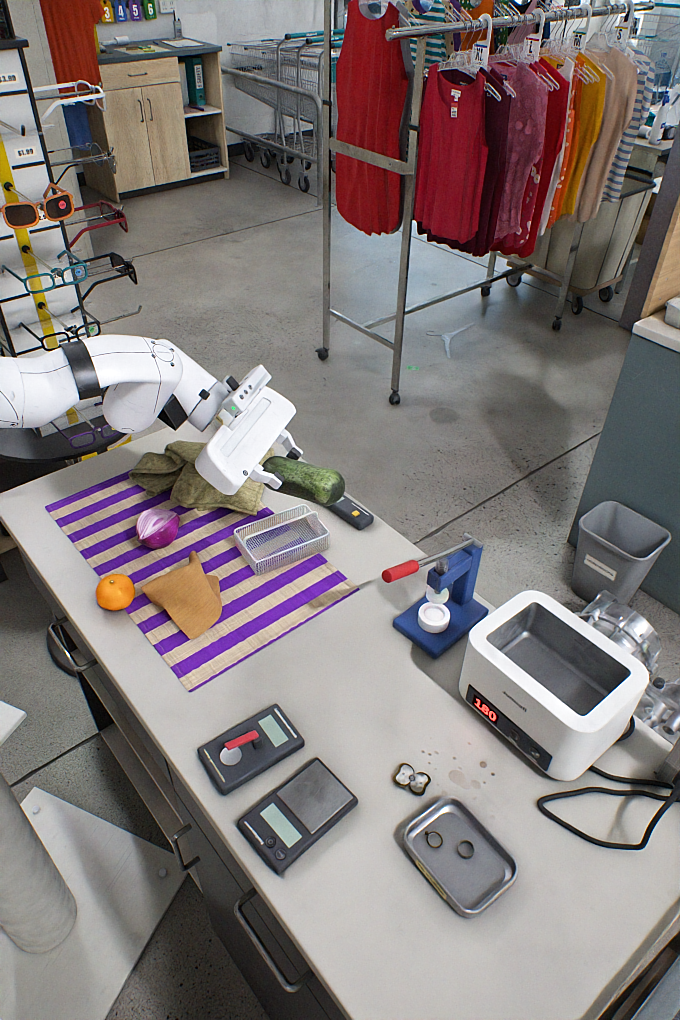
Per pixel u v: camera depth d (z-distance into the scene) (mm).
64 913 1537
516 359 3598
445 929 779
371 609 1127
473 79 2526
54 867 1488
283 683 1019
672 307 1971
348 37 2866
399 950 763
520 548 2552
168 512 1221
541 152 2734
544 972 749
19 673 2117
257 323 3862
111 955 1548
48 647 2173
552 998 731
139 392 926
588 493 2408
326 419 3164
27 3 3544
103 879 1667
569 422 3171
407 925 781
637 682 877
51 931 1515
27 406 833
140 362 889
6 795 1252
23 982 1508
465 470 2895
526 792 899
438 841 848
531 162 2716
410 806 884
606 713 843
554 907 797
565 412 3232
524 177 2793
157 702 992
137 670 1033
